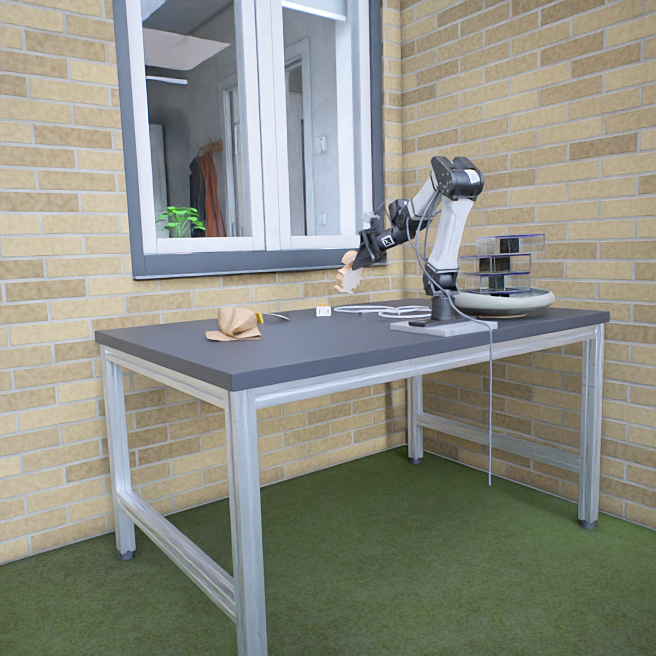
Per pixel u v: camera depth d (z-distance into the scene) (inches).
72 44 73.08
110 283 78.40
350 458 105.76
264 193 91.90
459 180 56.96
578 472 78.41
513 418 93.20
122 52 77.19
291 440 97.87
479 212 94.23
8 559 74.16
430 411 107.40
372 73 101.64
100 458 79.73
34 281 73.01
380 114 103.37
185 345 58.14
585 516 78.72
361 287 103.65
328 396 101.57
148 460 83.71
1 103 69.22
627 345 77.72
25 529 75.01
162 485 85.29
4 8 68.53
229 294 88.78
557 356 85.97
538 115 84.37
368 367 52.59
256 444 46.48
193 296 85.43
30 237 72.30
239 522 46.52
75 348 76.56
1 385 71.92
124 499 70.14
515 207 88.92
